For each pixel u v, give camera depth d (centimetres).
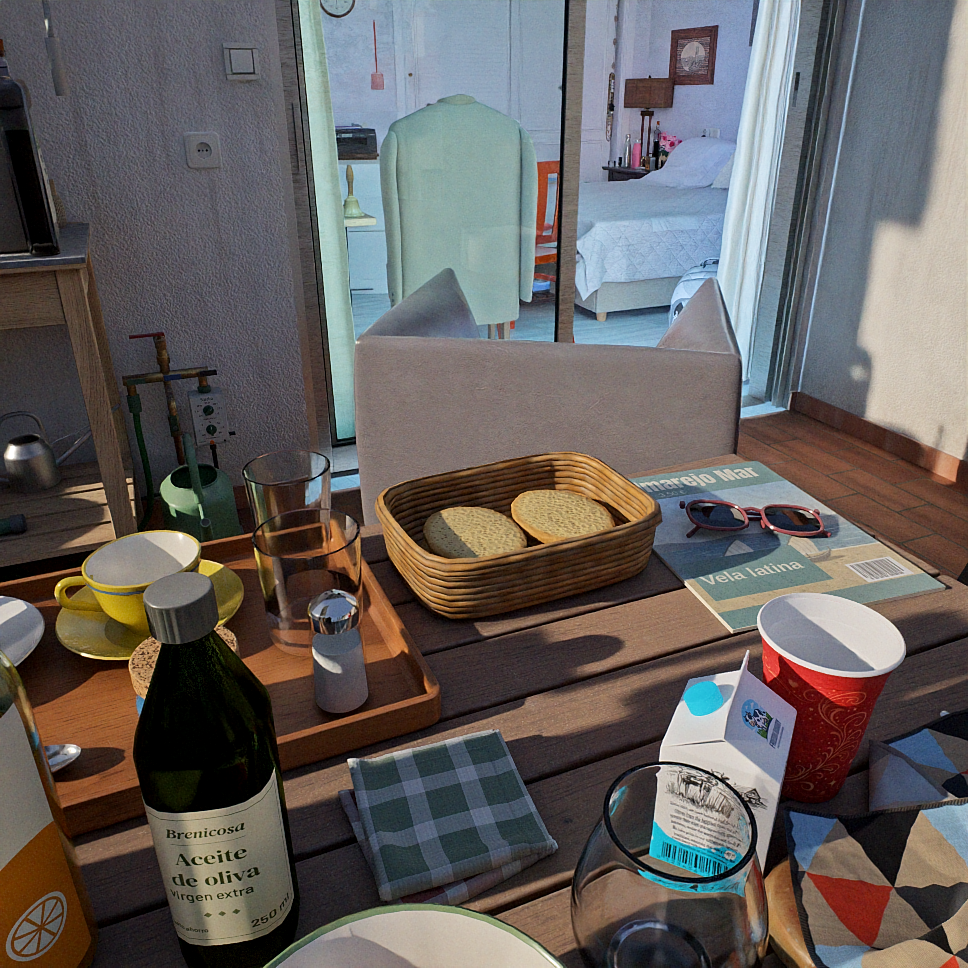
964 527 231.2
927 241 254.1
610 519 73.4
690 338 154.3
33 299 154.7
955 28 234.3
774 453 279.6
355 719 52.0
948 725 54.6
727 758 40.8
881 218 268.2
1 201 152.1
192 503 200.8
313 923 42.2
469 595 64.1
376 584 66.4
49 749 51.8
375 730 53.0
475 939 35.1
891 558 74.3
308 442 245.5
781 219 300.0
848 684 43.8
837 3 263.7
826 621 50.2
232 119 204.0
